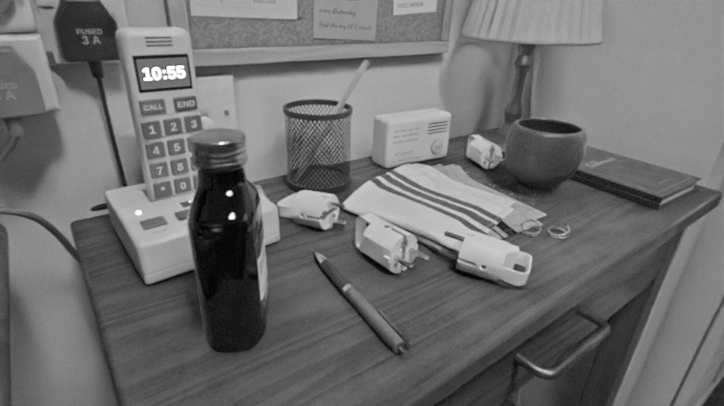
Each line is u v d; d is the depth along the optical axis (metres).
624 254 0.411
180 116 0.381
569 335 0.454
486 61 0.774
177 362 0.271
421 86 0.699
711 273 0.719
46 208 0.441
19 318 0.464
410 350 0.287
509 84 0.824
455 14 0.686
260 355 0.279
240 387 0.256
